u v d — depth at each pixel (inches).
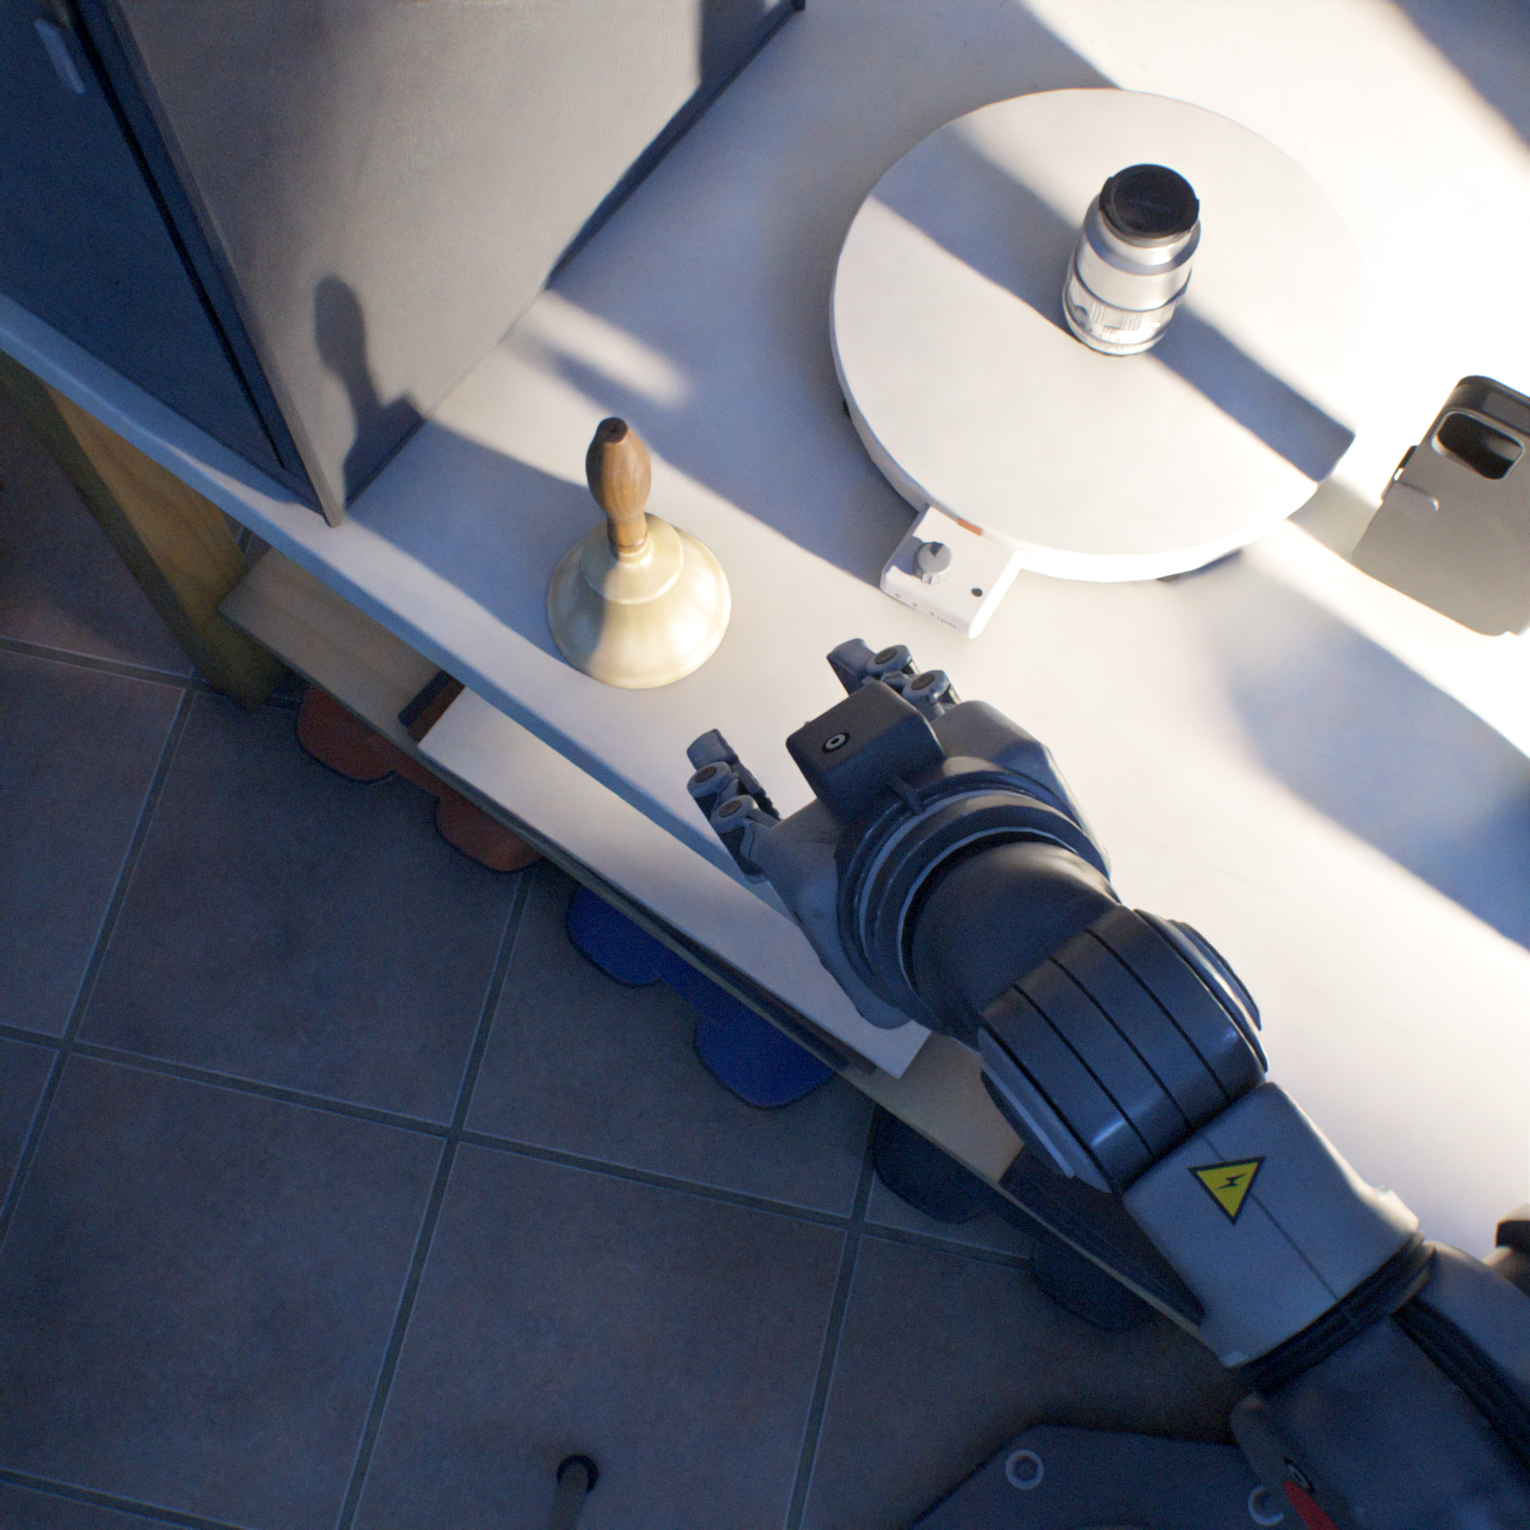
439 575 36.94
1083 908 18.39
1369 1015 34.13
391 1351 58.85
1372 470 37.64
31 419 50.13
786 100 40.50
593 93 35.91
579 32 34.22
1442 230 39.43
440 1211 60.16
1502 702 36.06
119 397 38.21
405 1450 57.86
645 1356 58.73
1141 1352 58.75
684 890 54.69
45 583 67.17
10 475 68.55
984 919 18.64
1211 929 34.64
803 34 41.05
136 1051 61.81
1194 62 40.80
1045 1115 16.91
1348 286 37.17
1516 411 31.36
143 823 64.38
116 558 67.48
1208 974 16.96
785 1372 58.57
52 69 27.30
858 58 40.84
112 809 64.47
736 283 39.04
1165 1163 17.00
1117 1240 52.60
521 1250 59.76
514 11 32.09
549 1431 58.03
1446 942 34.56
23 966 62.72
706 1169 60.56
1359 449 37.79
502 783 55.74
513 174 35.18
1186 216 33.60
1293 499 35.68
